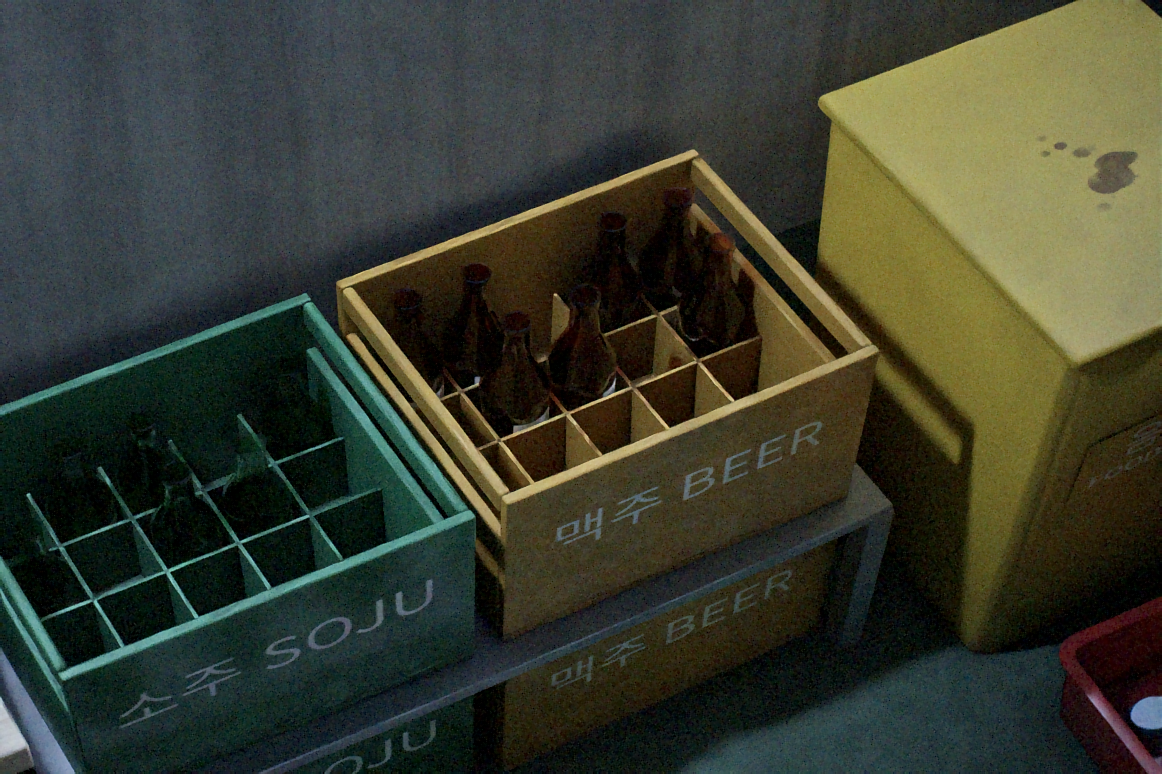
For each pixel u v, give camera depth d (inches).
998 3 112.88
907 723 113.86
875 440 115.75
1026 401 101.38
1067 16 108.73
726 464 101.25
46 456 102.42
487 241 105.20
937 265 103.28
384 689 102.23
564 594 103.12
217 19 91.37
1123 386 100.06
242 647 94.81
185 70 92.56
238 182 98.46
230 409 105.71
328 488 107.50
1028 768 112.01
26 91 89.67
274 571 104.50
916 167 102.95
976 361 103.79
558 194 108.38
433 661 102.32
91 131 92.67
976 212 101.25
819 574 113.07
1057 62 106.85
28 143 91.64
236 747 100.35
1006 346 100.96
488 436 105.77
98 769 96.81
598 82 103.99
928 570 116.54
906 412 111.65
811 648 116.76
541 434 105.99
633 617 104.56
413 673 102.41
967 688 114.99
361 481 105.77
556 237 107.19
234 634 93.87
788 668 116.07
